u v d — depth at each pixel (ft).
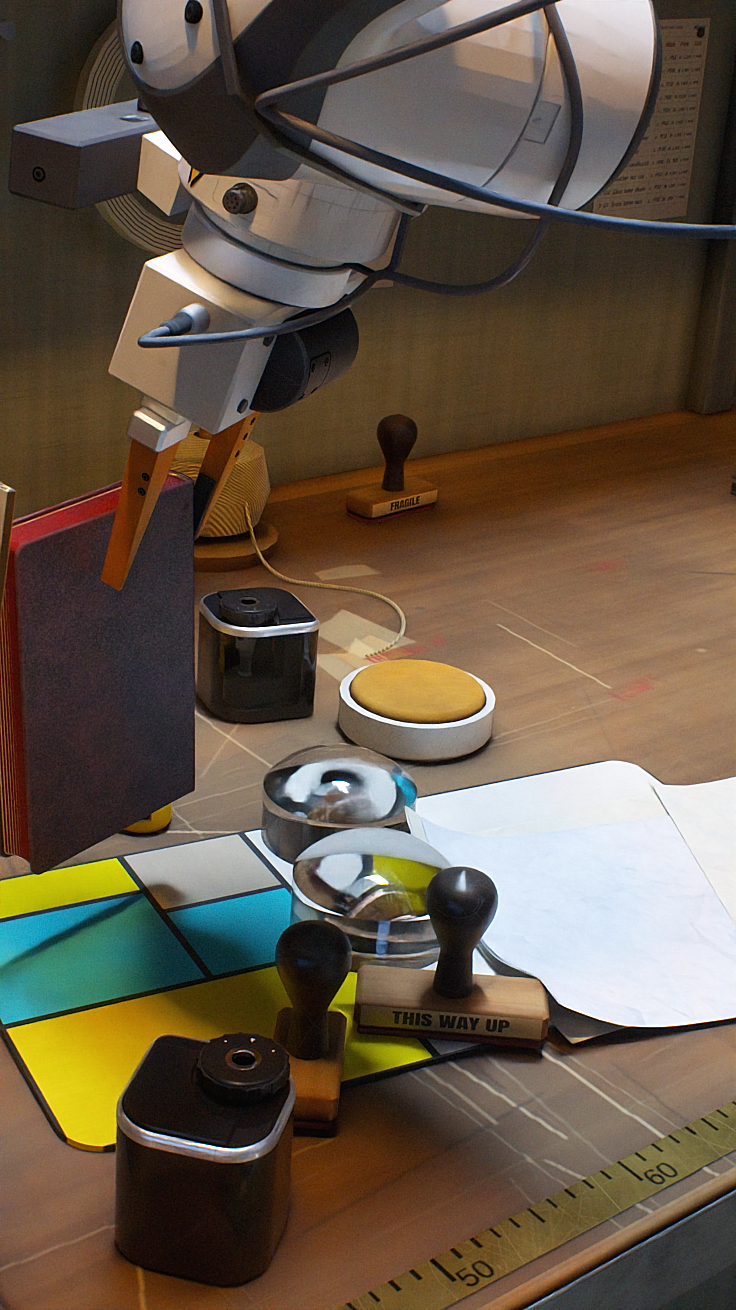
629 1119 2.546
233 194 2.218
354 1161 2.427
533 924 2.950
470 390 5.189
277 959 2.440
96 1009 2.679
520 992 2.673
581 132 1.940
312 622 3.541
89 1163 2.389
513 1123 2.521
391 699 3.493
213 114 1.794
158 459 2.412
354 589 4.232
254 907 2.958
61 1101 2.484
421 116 1.853
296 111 1.779
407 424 4.616
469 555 4.498
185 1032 2.643
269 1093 2.203
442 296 4.995
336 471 4.987
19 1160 2.385
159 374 2.352
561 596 4.295
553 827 3.253
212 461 2.699
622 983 2.814
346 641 3.969
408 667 3.630
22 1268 2.213
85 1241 2.259
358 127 1.833
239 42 1.735
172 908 2.939
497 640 4.035
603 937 2.932
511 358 5.244
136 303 2.328
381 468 5.062
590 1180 2.422
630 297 5.459
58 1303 2.166
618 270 5.386
